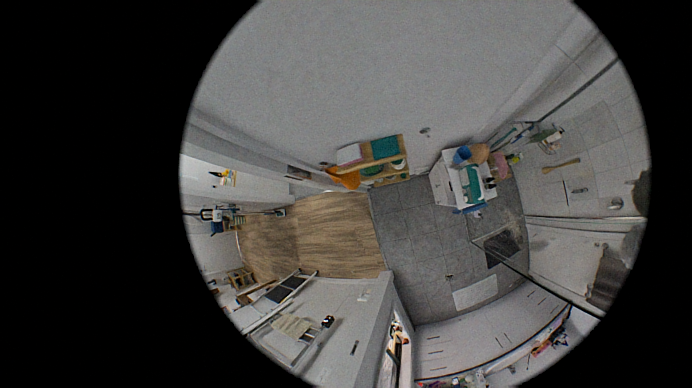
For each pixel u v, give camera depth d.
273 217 1.078
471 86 0.246
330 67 0.128
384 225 1.146
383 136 0.405
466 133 0.527
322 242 1.069
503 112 0.367
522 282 0.950
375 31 0.097
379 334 0.331
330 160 0.452
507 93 0.272
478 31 0.105
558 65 0.116
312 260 1.002
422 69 0.187
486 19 0.080
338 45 0.099
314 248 1.043
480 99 0.300
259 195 0.644
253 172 0.264
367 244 1.096
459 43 0.133
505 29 0.089
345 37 0.091
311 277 0.822
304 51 0.081
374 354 0.190
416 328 0.801
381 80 0.193
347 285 0.869
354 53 0.122
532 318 0.383
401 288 0.989
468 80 0.226
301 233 1.071
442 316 0.885
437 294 0.973
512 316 0.545
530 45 0.104
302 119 0.204
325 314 0.420
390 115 0.309
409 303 0.939
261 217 1.052
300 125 0.217
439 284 1.006
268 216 1.072
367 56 0.135
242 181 0.504
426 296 0.967
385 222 1.153
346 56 0.122
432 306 0.929
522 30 0.079
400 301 0.870
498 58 0.157
